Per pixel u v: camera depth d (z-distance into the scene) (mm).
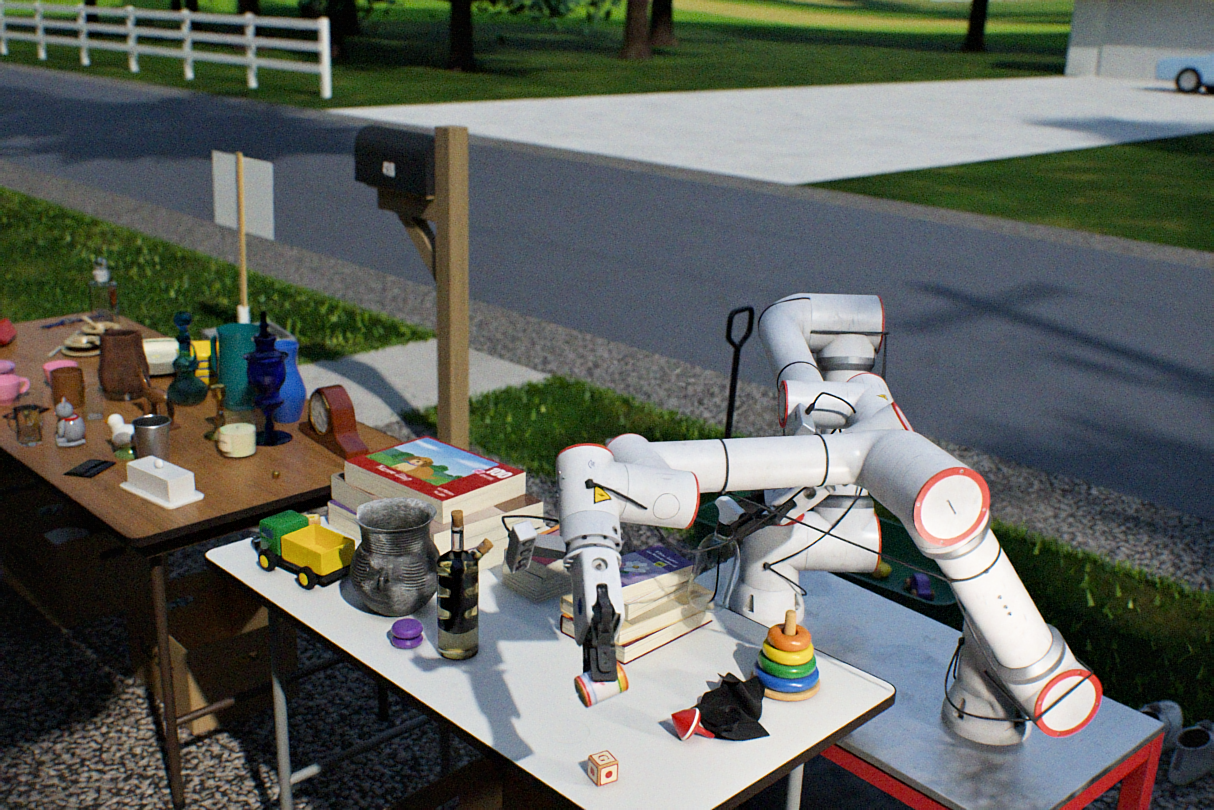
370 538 2187
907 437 1826
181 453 2984
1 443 3007
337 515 2591
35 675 3405
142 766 3030
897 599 3388
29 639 3589
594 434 5414
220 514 2652
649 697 2019
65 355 3720
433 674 2065
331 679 3444
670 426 5545
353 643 2153
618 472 1665
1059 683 1886
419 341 6719
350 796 2949
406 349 6576
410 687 2024
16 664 3455
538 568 2298
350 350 6449
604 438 5369
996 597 1821
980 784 1958
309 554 2322
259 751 3108
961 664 2093
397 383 6013
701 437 5421
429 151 4667
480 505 2452
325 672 3478
